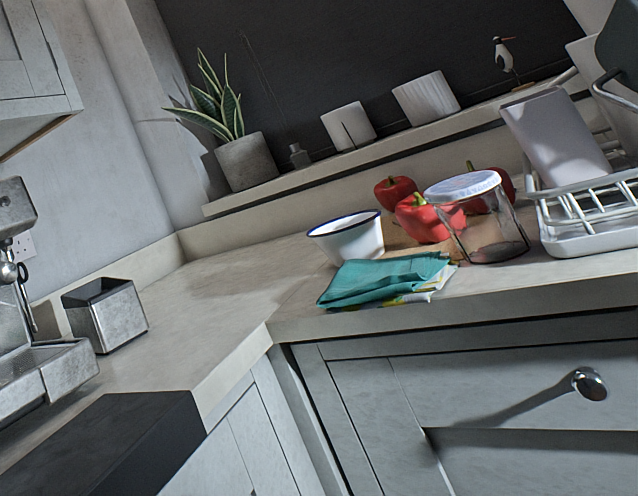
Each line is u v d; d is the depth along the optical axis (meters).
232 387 0.590
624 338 0.462
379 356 0.613
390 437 0.606
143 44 1.639
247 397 0.636
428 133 1.070
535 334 0.503
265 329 0.681
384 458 0.613
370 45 1.298
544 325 0.498
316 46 1.394
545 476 0.513
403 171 1.117
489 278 0.536
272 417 0.651
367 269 0.674
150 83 1.628
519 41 1.090
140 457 0.461
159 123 1.614
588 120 0.902
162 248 1.498
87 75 1.647
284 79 1.466
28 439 0.595
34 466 0.499
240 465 0.579
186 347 0.708
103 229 1.399
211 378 0.573
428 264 0.606
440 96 1.110
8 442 0.611
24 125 1.029
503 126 0.988
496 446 0.541
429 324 0.547
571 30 1.031
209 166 1.584
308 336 0.644
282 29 1.458
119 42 1.709
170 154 1.592
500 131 0.992
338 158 1.204
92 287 0.973
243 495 0.563
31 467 0.499
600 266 0.464
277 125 1.492
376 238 0.760
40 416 0.659
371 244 0.757
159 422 0.493
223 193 1.571
